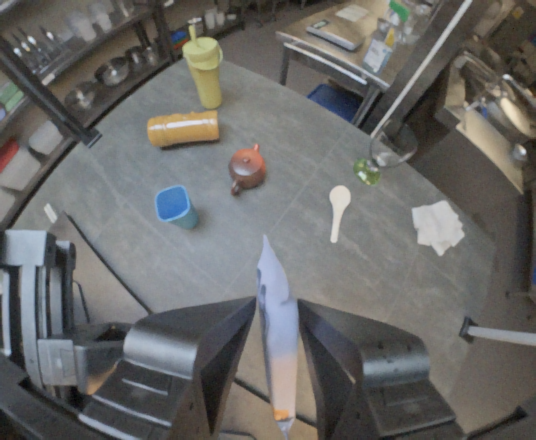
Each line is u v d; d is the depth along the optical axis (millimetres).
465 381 1103
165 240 419
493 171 578
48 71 847
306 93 1784
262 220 448
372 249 448
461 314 413
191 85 561
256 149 438
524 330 1242
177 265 406
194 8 1770
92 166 457
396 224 471
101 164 460
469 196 746
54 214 389
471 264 457
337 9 850
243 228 440
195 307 68
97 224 414
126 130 497
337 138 532
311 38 693
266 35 2105
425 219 467
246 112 536
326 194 479
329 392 60
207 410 54
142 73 1520
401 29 592
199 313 62
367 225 464
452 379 361
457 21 284
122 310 343
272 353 86
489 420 970
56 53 902
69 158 459
